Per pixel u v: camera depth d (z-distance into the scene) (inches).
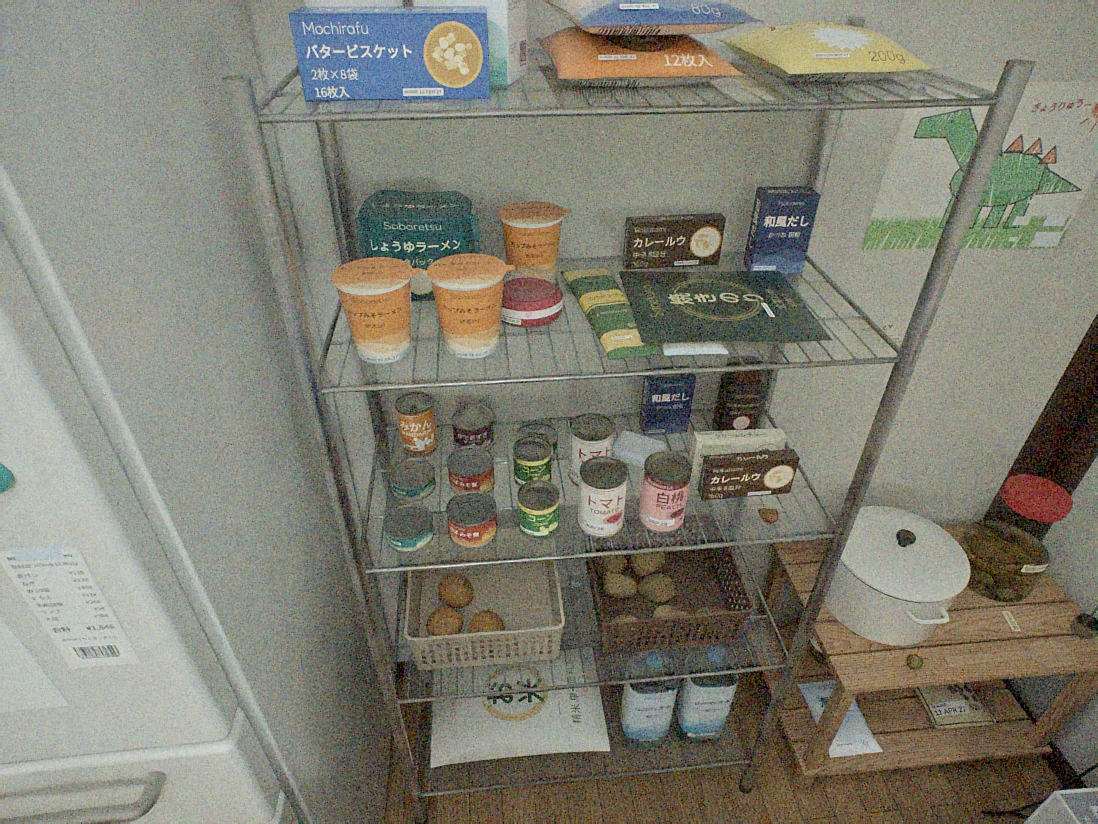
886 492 63.26
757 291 38.53
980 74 41.69
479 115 25.89
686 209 44.88
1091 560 59.26
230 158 31.52
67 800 28.93
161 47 25.19
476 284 31.77
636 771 59.47
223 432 28.80
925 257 48.85
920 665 52.28
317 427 33.37
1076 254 50.02
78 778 28.02
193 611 25.20
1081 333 54.44
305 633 38.93
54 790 28.36
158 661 24.04
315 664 40.56
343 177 41.41
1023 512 53.73
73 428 18.57
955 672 52.68
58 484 18.95
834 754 60.55
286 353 38.63
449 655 51.82
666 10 27.16
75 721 25.63
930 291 32.46
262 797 30.99
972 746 61.72
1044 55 41.46
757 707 69.71
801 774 60.17
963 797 62.74
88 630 22.61
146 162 23.46
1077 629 55.19
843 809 61.78
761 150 43.05
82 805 29.31
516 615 54.82
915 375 55.26
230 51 32.39
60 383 18.13
